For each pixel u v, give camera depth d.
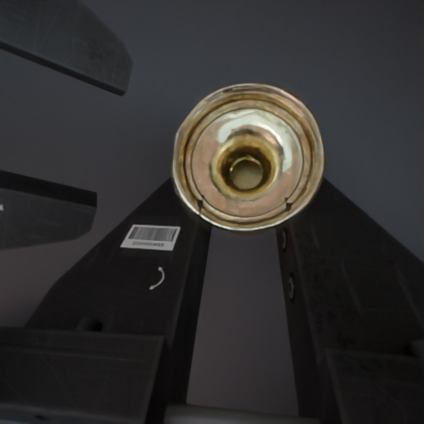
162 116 0.274
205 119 0.094
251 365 0.266
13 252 0.357
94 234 0.313
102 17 0.286
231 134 0.097
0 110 0.343
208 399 0.284
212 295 0.273
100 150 0.301
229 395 0.276
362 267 0.065
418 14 0.202
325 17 0.221
